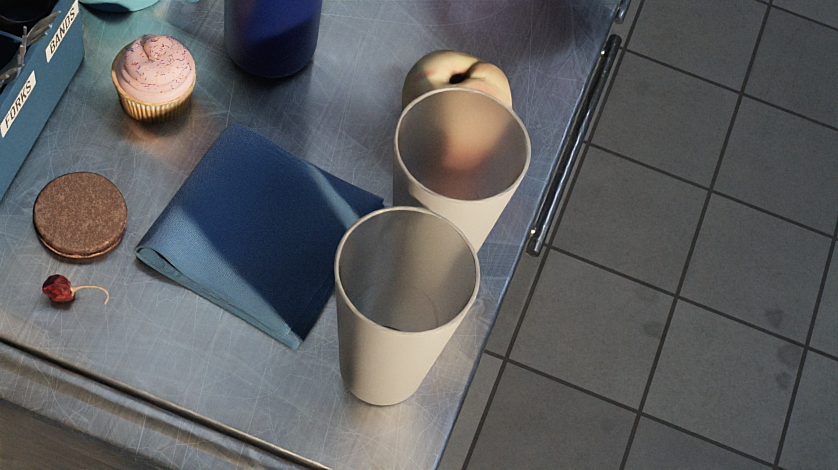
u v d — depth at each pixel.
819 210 2.215
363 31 1.144
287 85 1.109
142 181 1.053
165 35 1.119
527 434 1.974
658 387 2.033
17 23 1.003
